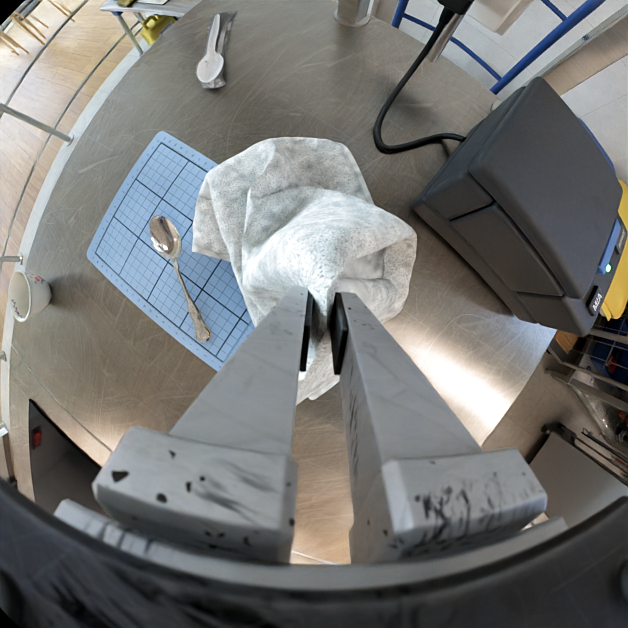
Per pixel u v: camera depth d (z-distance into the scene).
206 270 0.249
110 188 0.229
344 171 0.231
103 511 0.294
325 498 0.300
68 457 0.275
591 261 0.137
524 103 0.119
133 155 0.225
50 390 0.262
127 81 0.204
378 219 0.154
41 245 0.230
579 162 0.125
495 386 0.287
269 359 0.052
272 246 0.142
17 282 0.197
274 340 0.059
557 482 1.028
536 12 0.266
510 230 0.155
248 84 0.221
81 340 0.254
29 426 0.264
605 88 0.315
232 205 0.216
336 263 0.093
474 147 0.151
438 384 0.281
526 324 0.277
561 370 1.297
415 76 0.226
